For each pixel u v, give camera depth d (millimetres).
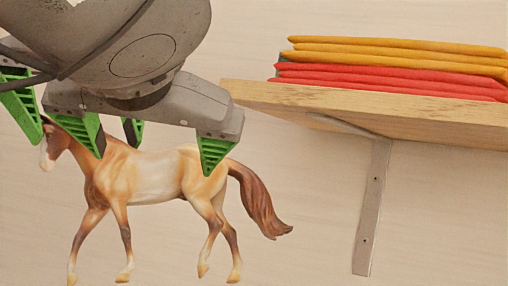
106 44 626
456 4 1249
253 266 1346
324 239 1296
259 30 1398
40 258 1548
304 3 1366
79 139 921
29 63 625
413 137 1208
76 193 1530
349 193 1287
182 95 832
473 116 999
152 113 844
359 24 1316
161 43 654
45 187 1565
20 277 1564
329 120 1151
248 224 1360
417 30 1271
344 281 1273
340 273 1277
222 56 1424
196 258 1396
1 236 1599
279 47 1376
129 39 637
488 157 1198
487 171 1196
